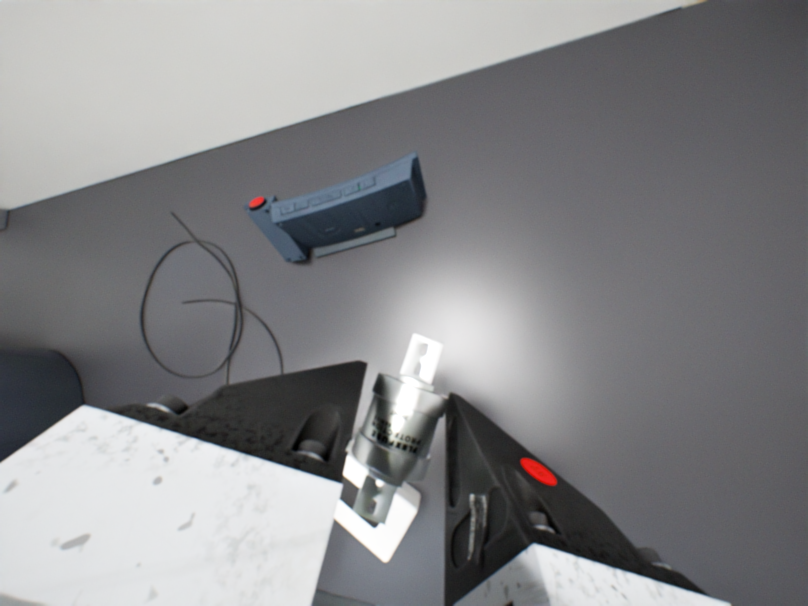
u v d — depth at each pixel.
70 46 0.302
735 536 0.245
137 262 0.448
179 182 0.457
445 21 0.317
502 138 0.350
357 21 0.308
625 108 0.324
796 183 0.277
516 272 0.321
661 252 0.293
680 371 0.273
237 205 0.423
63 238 0.495
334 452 0.056
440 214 0.352
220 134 0.429
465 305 0.327
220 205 0.430
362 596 0.301
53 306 0.473
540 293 0.312
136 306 0.434
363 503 0.099
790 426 0.249
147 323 0.424
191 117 0.397
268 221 0.317
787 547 0.237
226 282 0.405
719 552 0.246
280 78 0.358
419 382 0.096
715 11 0.320
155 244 0.446
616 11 0.326
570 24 0.334
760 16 0.309
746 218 0.282
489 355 0.313
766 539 0.241
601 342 0.291
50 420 0.384
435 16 0.312
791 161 0.281
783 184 0.279
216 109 0.389
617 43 0.338
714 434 0.260
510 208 0.334
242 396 0.062
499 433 0.094
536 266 0.317
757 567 0.239
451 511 0.081
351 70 0.358
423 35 0.329
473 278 0.330
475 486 0.074
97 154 0.440
